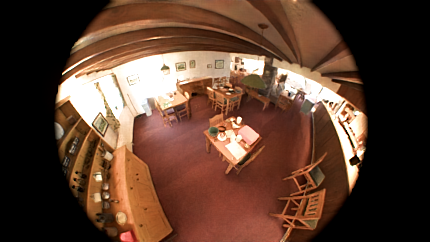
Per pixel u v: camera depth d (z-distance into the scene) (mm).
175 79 3451
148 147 2046
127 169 857
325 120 1871
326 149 1211
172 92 3016
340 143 743
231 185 1454
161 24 442
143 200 771
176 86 3656
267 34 613
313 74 1778
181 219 937
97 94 854
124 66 1875
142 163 1425
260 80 728
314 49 430
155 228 541
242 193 1313
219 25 441
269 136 2390
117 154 915
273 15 184
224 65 4548
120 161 845
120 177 682
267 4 131
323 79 1529
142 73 2445
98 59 435
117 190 551
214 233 780
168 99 2582
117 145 1230
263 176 1527
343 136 827
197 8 294
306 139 2168
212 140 1440
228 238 700
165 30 537
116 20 129
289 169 1533
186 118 3012
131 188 689
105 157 734
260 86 722
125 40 383
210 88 3002
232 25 484
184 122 2855
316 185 641
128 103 2627
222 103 2856
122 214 372
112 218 290
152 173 1536
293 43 445
